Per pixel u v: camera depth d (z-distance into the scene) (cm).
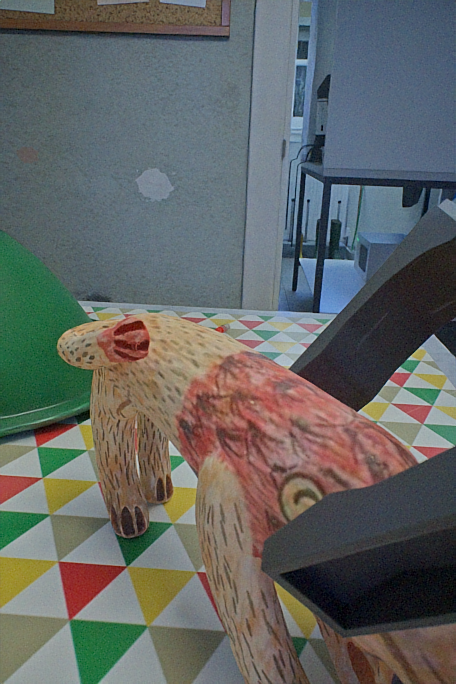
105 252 147.4
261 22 126.1
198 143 137.5
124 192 142.0
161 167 139.7
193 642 19.8
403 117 230.6
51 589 21.9
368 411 37.8
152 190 141.5
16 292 35.7
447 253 17.1
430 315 18.7
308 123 353.0
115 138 137.7
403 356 19.1
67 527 25.4
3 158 140.1
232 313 58.7
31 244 147.3
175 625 20.5
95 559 23.6
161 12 127.1
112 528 25.5
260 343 49.9
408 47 221.9
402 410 38.1
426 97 227.6
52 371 35.8
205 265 147.8
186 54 130.9
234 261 147.2
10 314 34.8
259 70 129.5
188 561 23.7
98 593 21.8
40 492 27.9
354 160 237.1
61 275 149.9
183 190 141.4
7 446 31.9
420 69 224.3
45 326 36.4
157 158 139.0
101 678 18.4
